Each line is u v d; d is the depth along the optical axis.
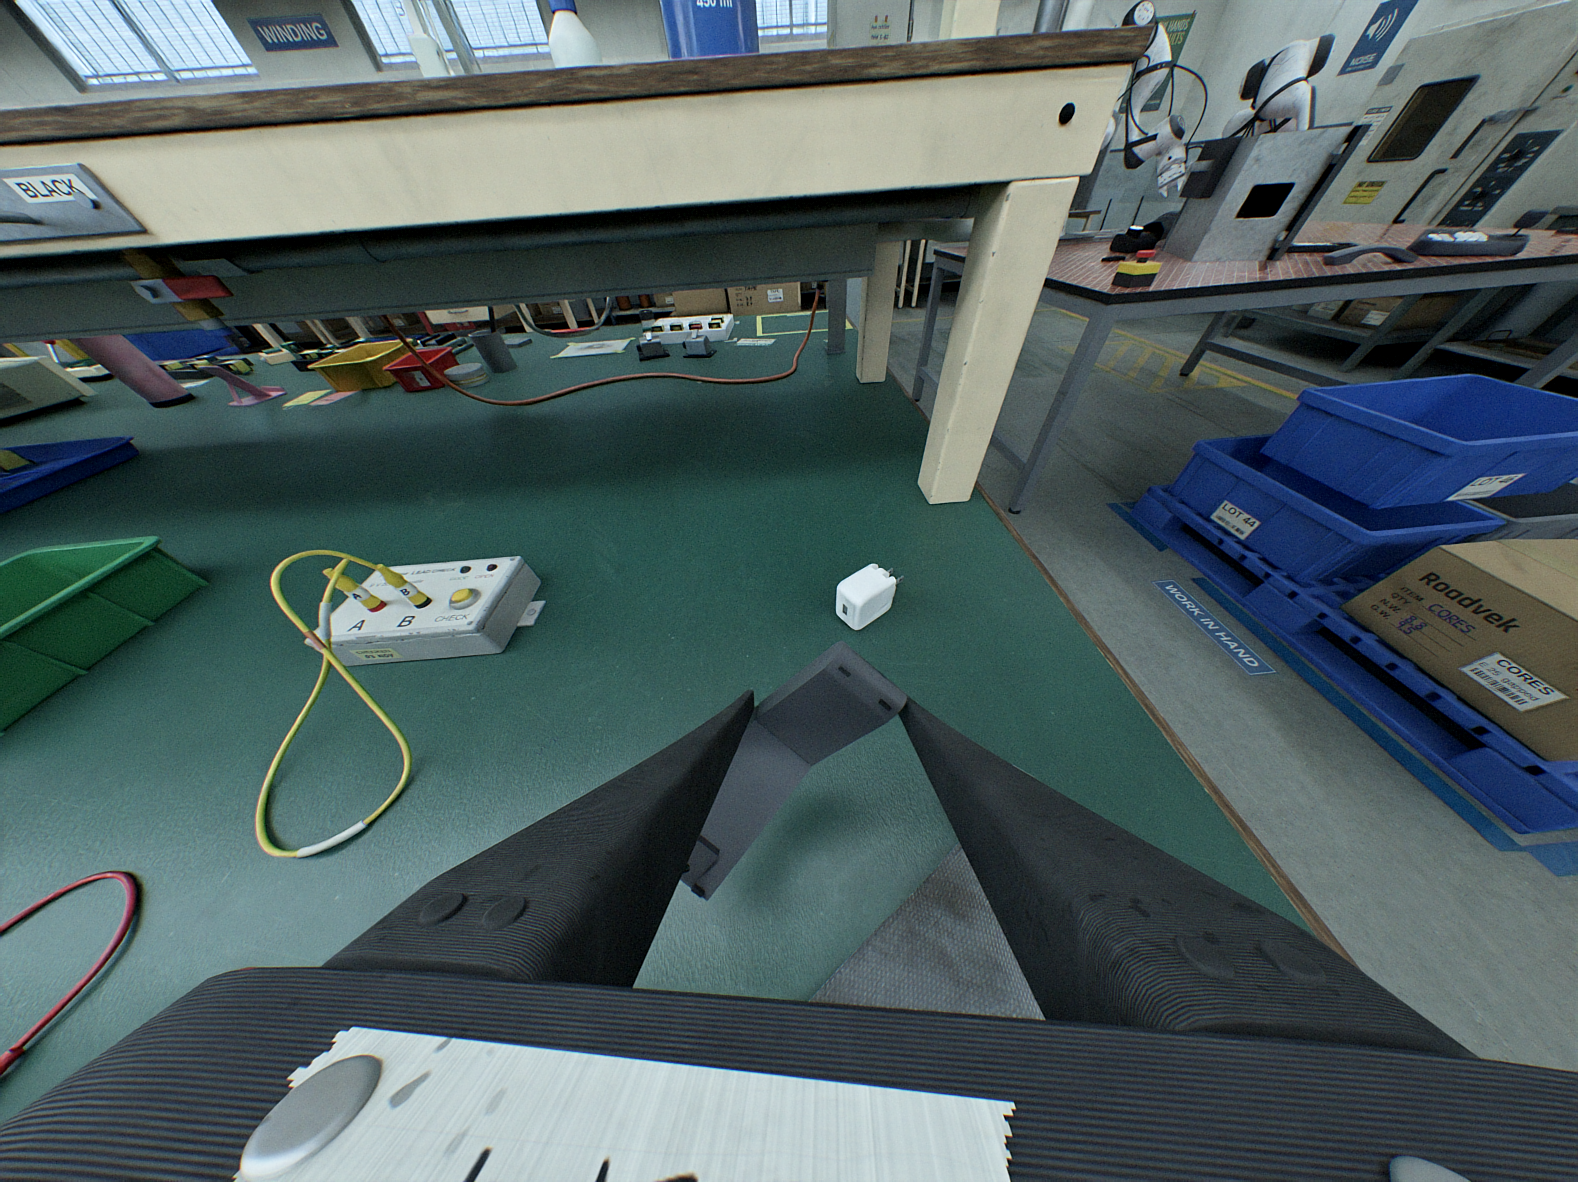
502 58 3.452
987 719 0.277
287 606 0.253
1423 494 0.982
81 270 0.343
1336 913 0.706
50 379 0.913
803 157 0.249
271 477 0.614
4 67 3.267
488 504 0.521
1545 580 0.770
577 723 0.292
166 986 0.201
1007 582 0.370
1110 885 0.052
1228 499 1.239
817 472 0.535
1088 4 0.314
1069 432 2.071
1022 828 0.066
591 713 0.297
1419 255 1.174
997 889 0.071
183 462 0.674
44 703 0.331
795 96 0.230
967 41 0.218
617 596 0.385
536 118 0.230
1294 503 1.069
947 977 0.187
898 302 4.354
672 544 0.439
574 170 0.246
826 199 0.344
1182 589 1.262
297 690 0.327
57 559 0.401
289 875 0.233
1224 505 1.252
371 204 0.251
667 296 4.393
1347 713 0.955
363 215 0.255
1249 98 1.478
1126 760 0.253
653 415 0.711
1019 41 0.219
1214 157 1.232
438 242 0.345
